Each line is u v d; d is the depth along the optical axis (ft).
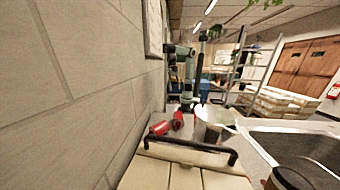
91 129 0.565
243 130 1.534
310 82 7.923
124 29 0.882
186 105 2.596
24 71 0.293
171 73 1.443
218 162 0.615
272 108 5.527
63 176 0.417
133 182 0.512
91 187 0.575
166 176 0.543
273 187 0.675
